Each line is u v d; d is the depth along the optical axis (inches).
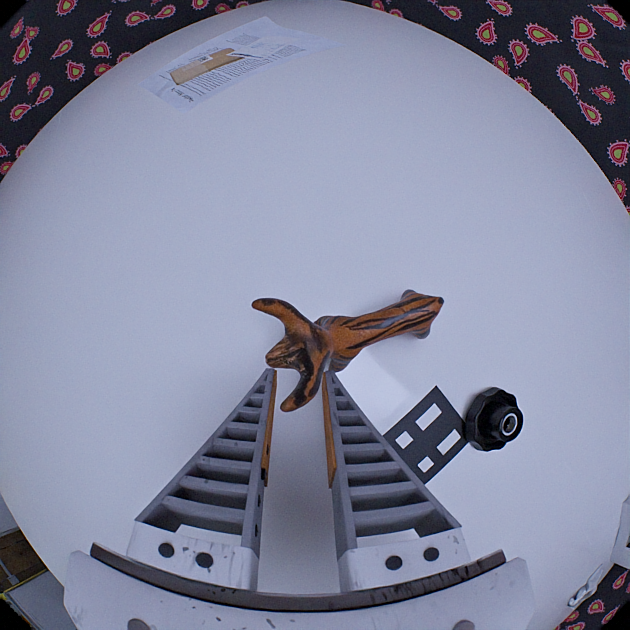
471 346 6.86
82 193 7.97
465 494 5.95
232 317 6.95
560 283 7.33
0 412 5.72
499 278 7.28
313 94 8.85
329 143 8.18
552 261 7.50
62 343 6.67
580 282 7.38
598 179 9.10
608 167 8.60
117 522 5.42
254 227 7.47
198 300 7.04
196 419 6.40
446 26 10.74
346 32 10.85
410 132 8.44
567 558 4.39
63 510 5.14
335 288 7.13
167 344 6.78
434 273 7.26
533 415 6.40
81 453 5.91
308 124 8.40
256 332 6.89
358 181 7.84
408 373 6.71
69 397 6.30
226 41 10.56
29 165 9.07
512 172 8.30
